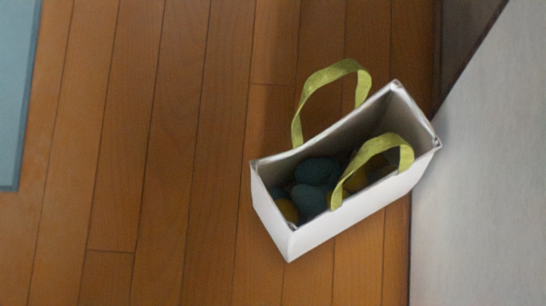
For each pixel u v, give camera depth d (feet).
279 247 5.273
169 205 5.515
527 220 2.977
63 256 5.405
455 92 4.366
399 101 4.729
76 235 5.445
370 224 5.505
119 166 5.584
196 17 5.907
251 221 5.495
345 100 5.751
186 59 5.814
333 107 5.734
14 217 5.472
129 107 5.705
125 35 5.857
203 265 5.406
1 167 5.542
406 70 5.823
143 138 5.644
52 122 5.663
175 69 5.791
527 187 3.006
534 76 3.019
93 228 5.461
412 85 5.792
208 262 5.412
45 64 5.783
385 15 5.940
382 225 5.504
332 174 5.263
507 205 3.245
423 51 5.867
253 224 5.490
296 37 5.878
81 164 5.583
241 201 5.532
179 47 5.839
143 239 5.447
